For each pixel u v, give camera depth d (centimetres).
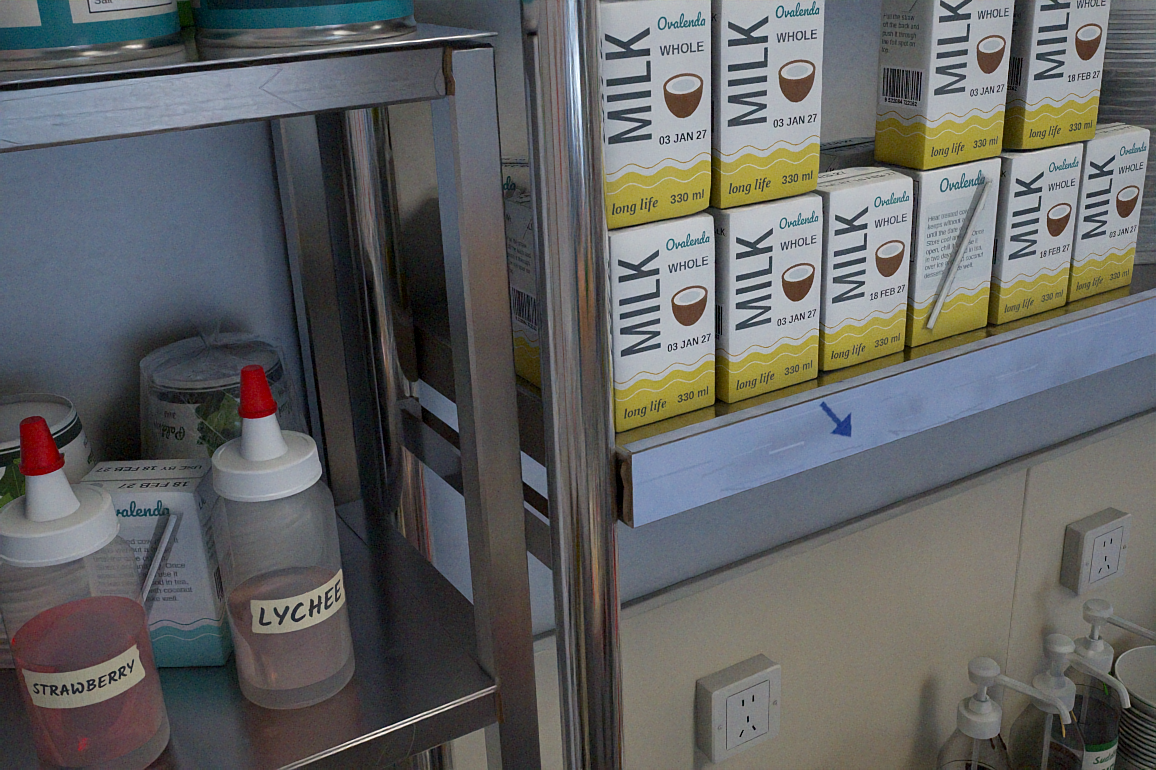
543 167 57.1
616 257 62.5
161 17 51.1
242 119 50.0
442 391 84.7
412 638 70.8
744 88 63.8
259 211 82.0
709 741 117.4
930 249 74.8
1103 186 81.8
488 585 64.1
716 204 65.8
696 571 114.1
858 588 126.4
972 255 77.0
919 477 127.3
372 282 82.7
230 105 49.6
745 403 69.4
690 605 114.1
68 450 68.6
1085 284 84.0
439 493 96.4
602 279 59.6
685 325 66.3
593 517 63.7
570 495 63.3
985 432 130.9
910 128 72.7
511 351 60.3
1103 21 76.5
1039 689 133.6
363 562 79.4
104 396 80.3
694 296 66.1
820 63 65.8
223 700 65.9
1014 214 77.5
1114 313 82.5
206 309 82.1
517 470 62.6
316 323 82.3
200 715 64.7
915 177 73.1
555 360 60.7
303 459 61.3
